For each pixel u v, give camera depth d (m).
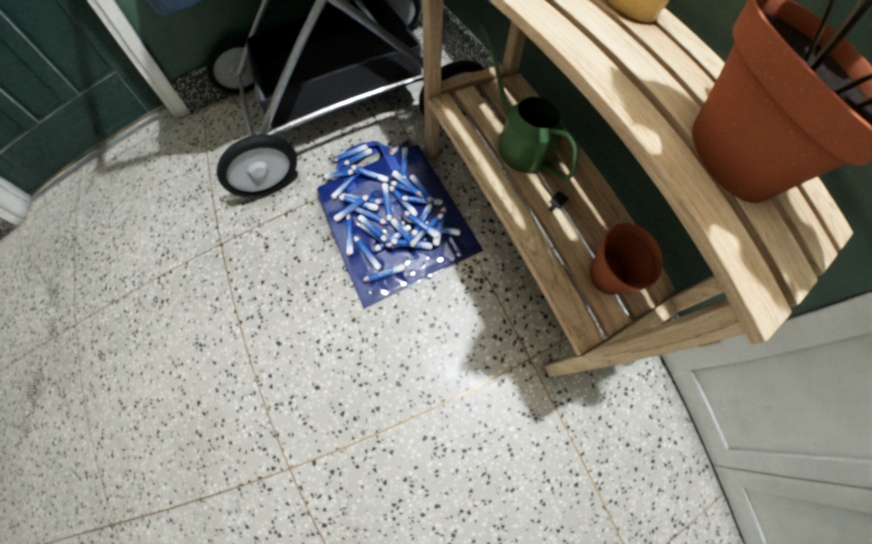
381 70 0.833
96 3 0.564
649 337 0.376
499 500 0.678
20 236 0.855
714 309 0.270
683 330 0.315
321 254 0.866
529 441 0.726
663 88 0.303
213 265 0.846
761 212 0.256
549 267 0.616
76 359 0.724
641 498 0.673
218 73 0.947
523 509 0.671
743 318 0.231
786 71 0.146
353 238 0.861
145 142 0.998
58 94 0.738
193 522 0.613
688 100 0.300
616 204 0.668
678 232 0.602
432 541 0.642
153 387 0.723
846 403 0.334
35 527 0.528
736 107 0.206
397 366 0.778
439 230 0.852
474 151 0.699
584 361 0.571
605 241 0.554
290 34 0.903
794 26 0.189
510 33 0.690
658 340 0.361
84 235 0.865
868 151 0.135
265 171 0.830
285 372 0.761
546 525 0.657
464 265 0.867
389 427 0.730
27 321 0.747
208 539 0.602
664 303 0.586
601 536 0.643
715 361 0.609
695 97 0.310
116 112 0.939
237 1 0.812
